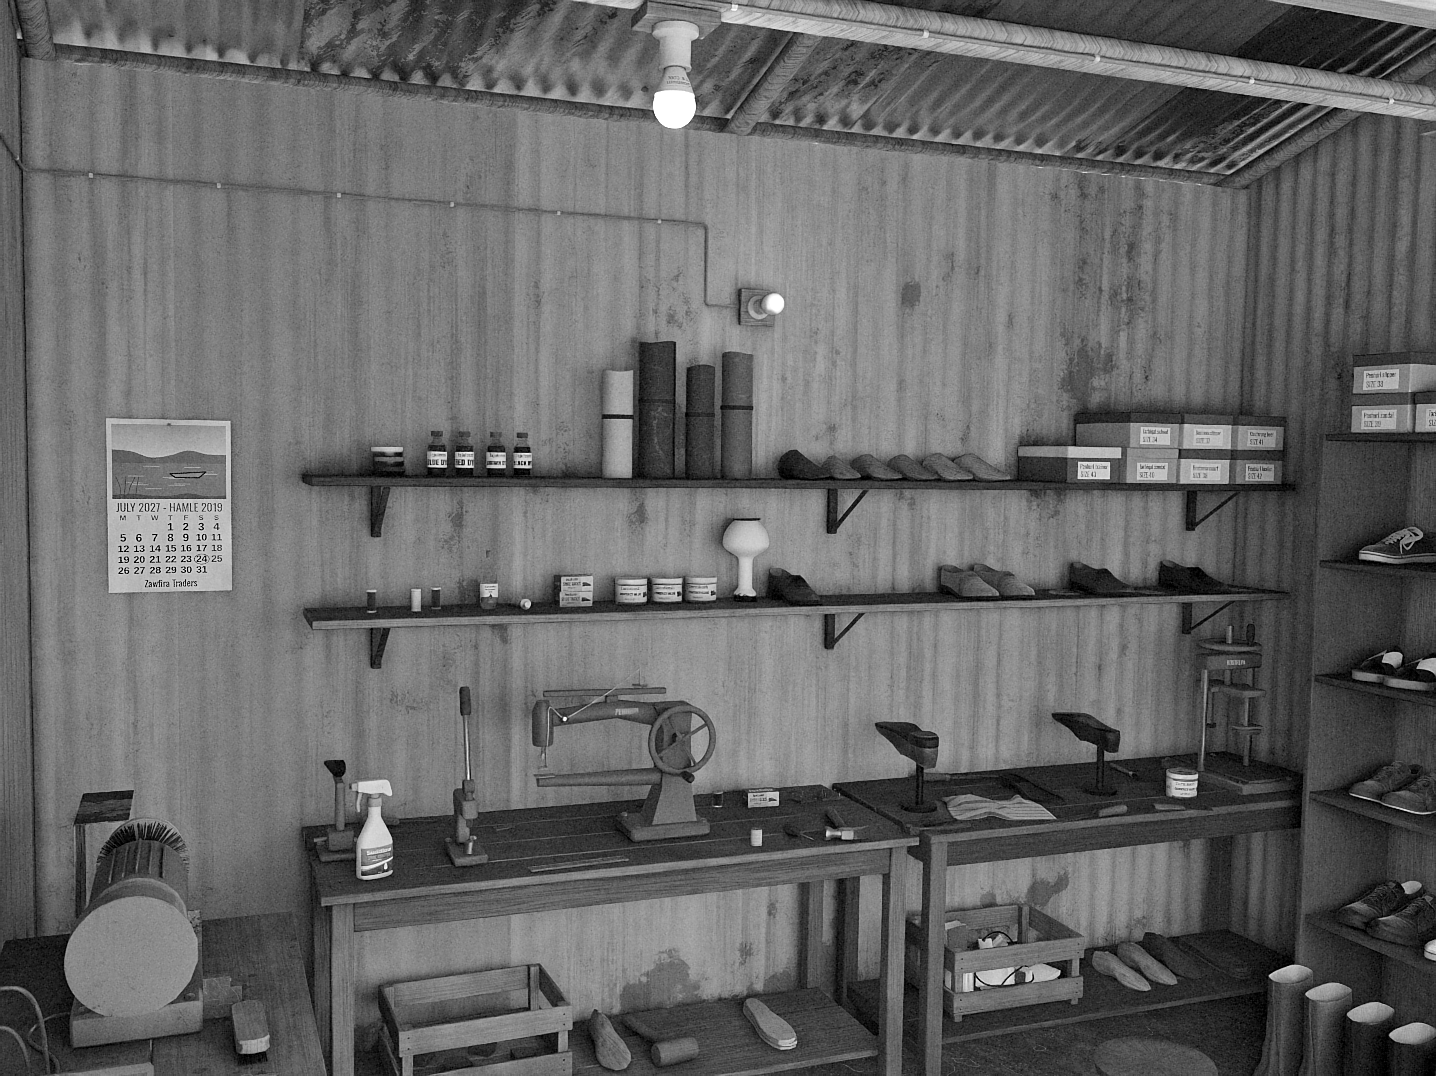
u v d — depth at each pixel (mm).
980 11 3446
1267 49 3764
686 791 3428
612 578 3721
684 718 3415
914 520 4043
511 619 3343
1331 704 3791
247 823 3411
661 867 3192
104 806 2494
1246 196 4406
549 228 3587
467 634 3588
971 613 4141
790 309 3859
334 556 3442
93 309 3208
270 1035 2226
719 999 3922
